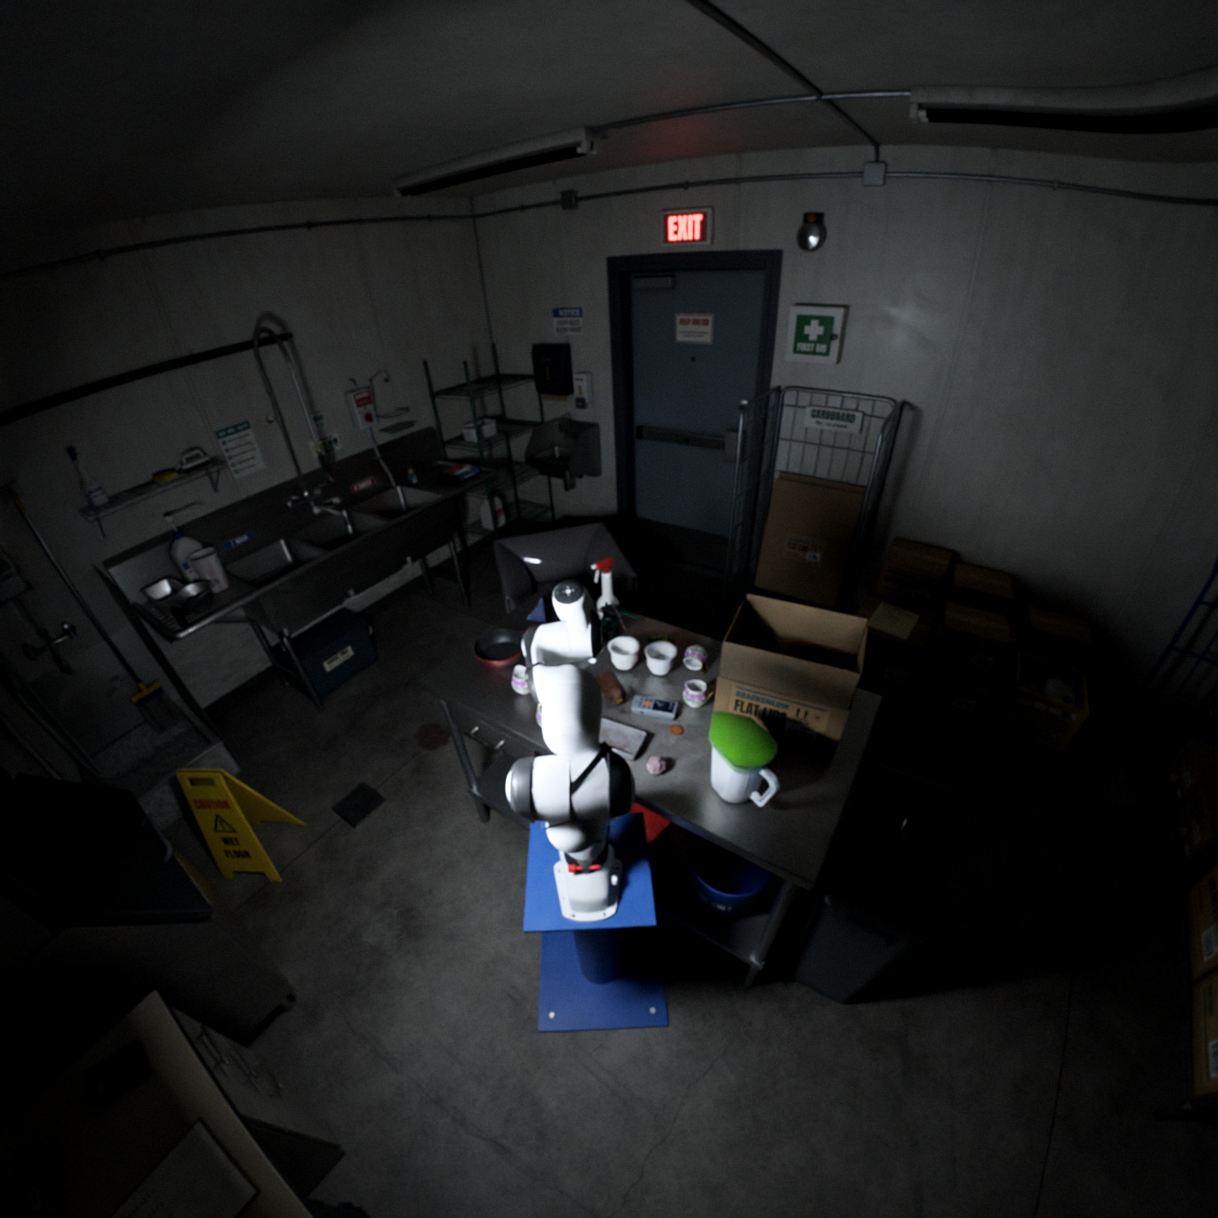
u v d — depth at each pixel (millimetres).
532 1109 1517
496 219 3299
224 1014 1480
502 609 3807
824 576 3188
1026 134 1443
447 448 3926
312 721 3009
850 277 2399
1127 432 2026
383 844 2333
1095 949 1666
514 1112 1512
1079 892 1851
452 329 3590
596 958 1638
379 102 1250
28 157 937
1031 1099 1344
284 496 2977
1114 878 1865
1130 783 2207
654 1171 1363
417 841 2337
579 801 838
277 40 769
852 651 1493
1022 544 2585
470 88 1243
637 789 1416
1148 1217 1028
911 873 1444
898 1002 1658
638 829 1490
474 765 2672
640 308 3218
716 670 1776
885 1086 1464
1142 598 2325
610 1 794
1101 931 1713
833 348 2547
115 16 565
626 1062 1609
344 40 833
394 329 3234
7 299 1684
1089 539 2364
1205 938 1386
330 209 2631
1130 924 1706
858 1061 1534
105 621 2443
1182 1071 1269
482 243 3465
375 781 2628
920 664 2480
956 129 1560
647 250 2891
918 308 2302
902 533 2956
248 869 2174
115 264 1961
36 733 2298
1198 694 2331
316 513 3179
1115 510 2222
